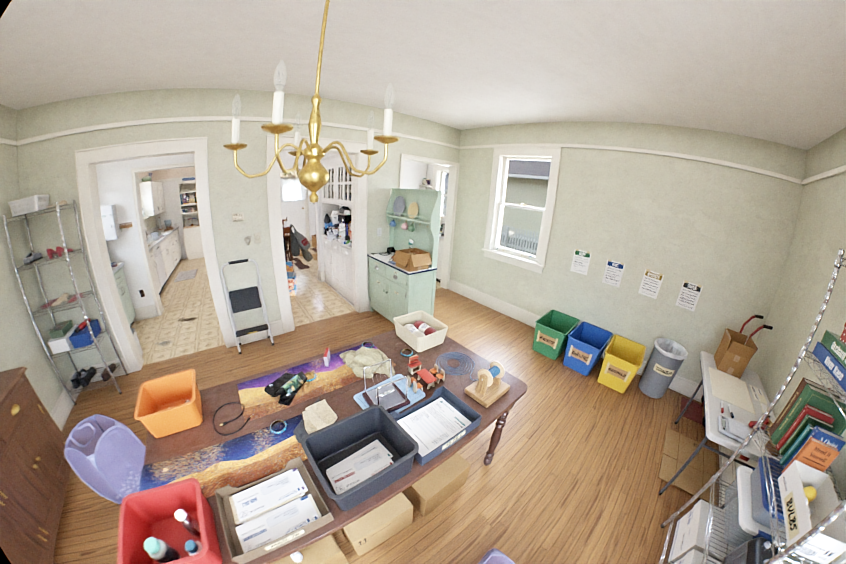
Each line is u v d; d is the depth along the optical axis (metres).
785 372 0.881
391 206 3.409
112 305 1.511
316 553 0.778
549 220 3.091
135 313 2.501
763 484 0.430
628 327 2.557
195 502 0.505
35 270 0.866
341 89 2.199
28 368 0.643
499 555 0.665
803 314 0.835
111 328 1.520
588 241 2.781
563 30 1.007
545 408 2.091
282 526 0.553
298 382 1.162
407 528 1.134
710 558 0.467
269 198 2.399
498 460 1.607
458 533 1.117
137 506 0.368
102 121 1.052
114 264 2.079
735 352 1.244
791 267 1.093
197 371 2.028
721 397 1.082
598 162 2.485
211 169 1.926
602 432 1.778
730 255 1.626
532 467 1.537
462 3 0.929
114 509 0.636
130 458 0.796
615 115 2.043
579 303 2.996
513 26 1.074
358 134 2.831
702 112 1.299
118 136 1.209
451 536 1.099
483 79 1.883
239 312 2.513
